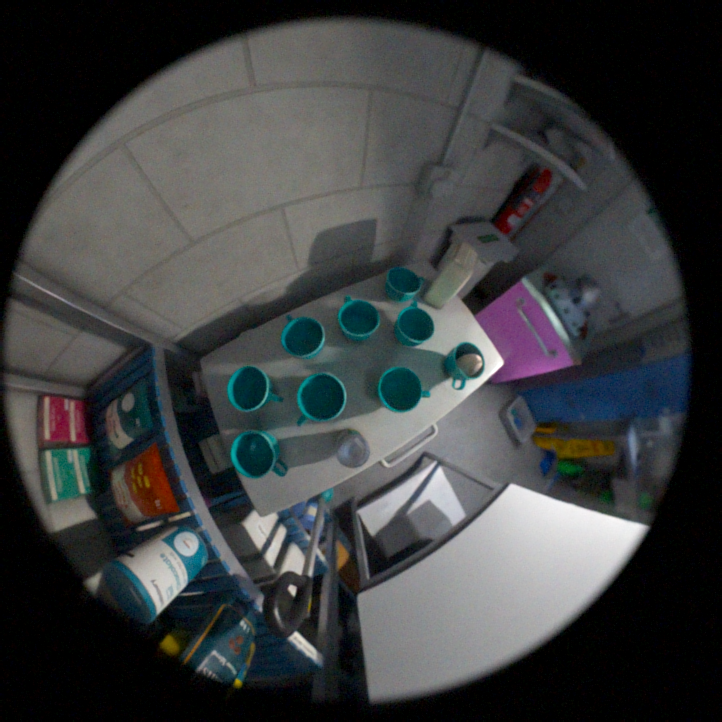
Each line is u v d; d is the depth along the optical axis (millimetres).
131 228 165
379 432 445
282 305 641
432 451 1202
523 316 737
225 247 328
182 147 122
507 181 445
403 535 712
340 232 464
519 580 165
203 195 207
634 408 375
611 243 418
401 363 504
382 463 444
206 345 579
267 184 254
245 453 379
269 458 399
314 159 246
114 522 202
